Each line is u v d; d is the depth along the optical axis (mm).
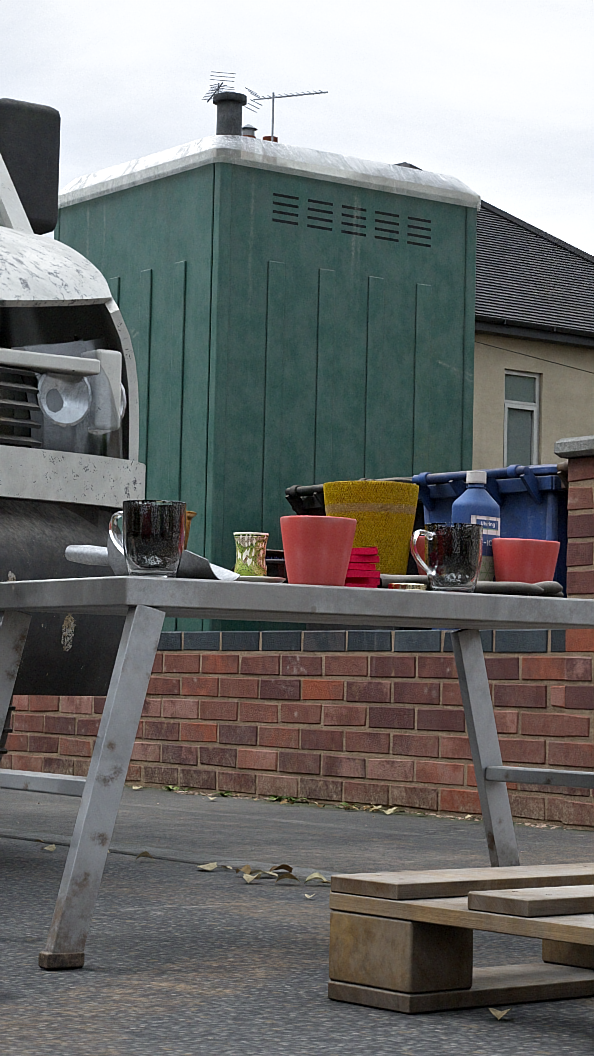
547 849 5261
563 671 6165
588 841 5566
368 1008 2627
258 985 2805
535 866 2892
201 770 7532
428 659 6625
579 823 6001
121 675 2974
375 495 3519
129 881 4198
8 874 4287
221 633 7491
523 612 3353
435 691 6593
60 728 8275
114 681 2979
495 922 2480
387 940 2613
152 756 7776
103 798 2951
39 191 5475
